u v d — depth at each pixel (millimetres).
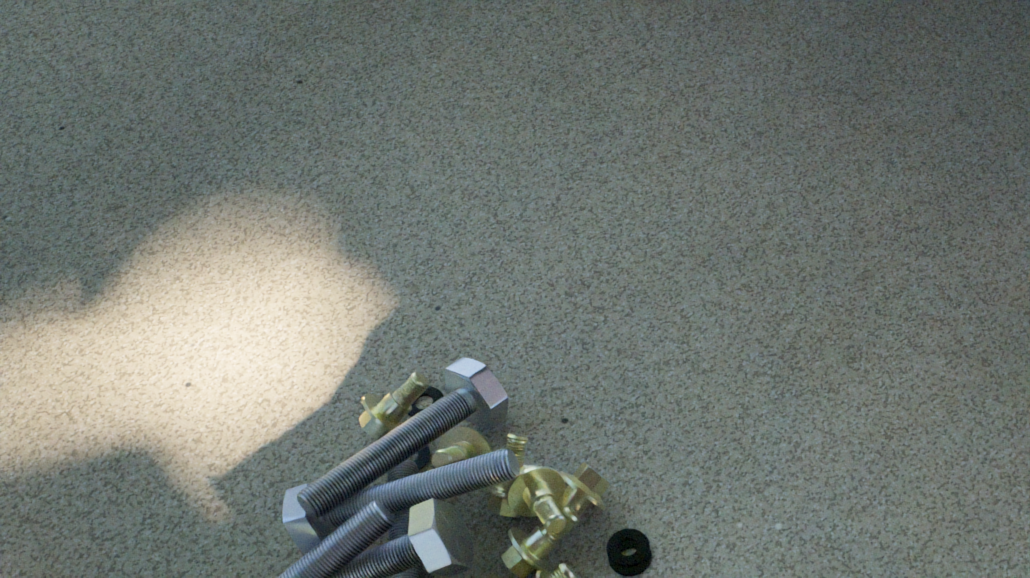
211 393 632
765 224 692
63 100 751
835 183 709
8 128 738
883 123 735
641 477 603
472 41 778
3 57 773
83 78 762
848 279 670
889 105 743
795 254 680
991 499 595
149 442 616
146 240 689
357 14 793
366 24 787
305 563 523
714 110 742
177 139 732
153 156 724
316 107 746
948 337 648
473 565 577
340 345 648
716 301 662
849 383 632
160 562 579
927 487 598
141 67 767
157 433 619
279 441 616
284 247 685
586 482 570
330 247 685
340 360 643
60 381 637
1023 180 709
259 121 740
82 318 659
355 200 704
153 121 740
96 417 624
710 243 685
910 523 588
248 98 751
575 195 705
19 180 715
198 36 782
